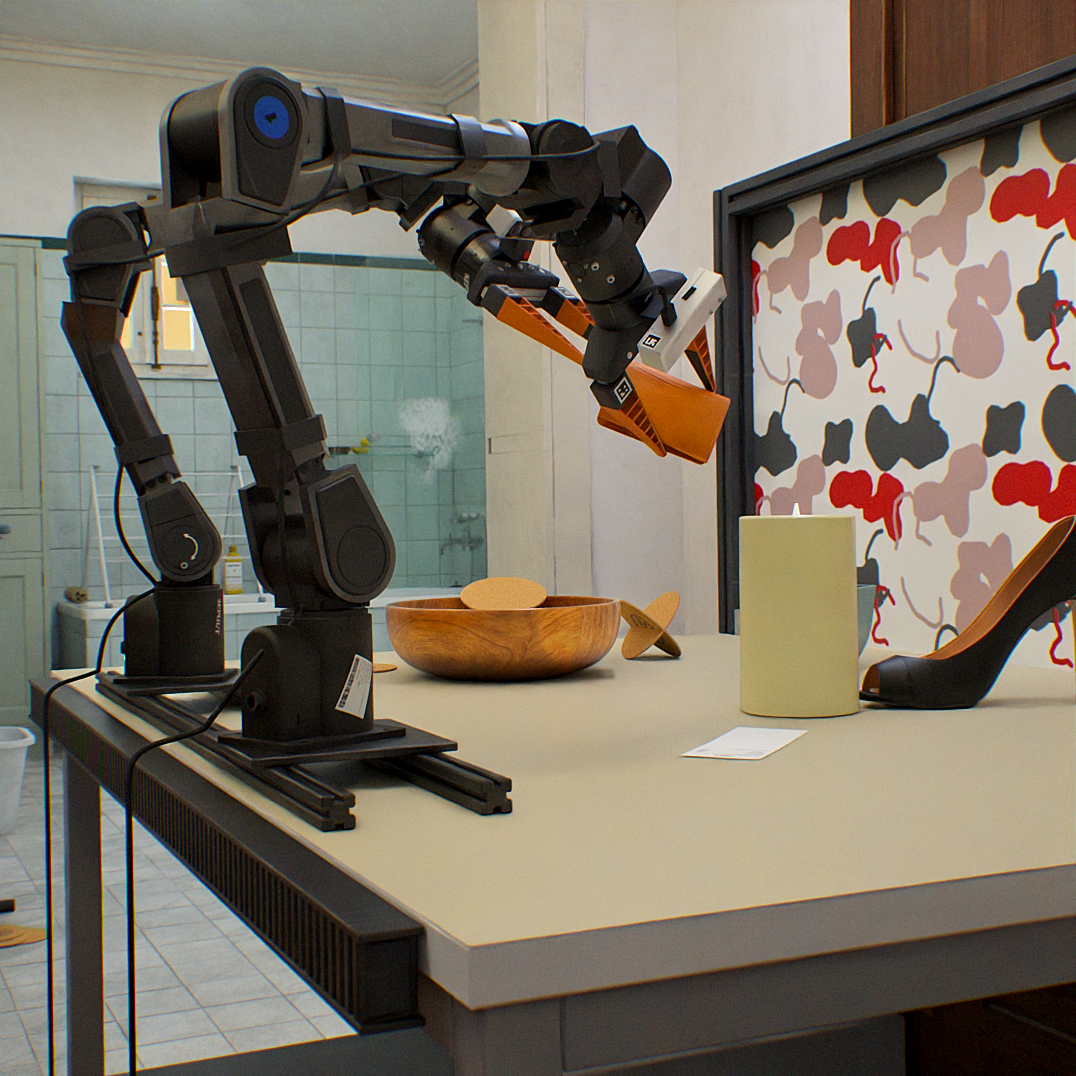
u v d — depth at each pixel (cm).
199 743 116.9
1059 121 164.1
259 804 96.4
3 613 580.1
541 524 250.2
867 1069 160.9
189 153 100.7
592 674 168.7
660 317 124.3
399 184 145.8
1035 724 125.7
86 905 181.1
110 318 141.7
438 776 98.8
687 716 133.5
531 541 253.8
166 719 129.1
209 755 113.1
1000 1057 194.4
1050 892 76.8
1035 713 132.2
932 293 183.2
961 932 74.7
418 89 681.3
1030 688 150.0
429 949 68.4
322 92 103.5
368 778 105.0
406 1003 68.8
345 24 598.1
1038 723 126.3
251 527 106.1
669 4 259.8
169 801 105.6
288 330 662.2
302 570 103.2
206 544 142.6
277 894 80.6
